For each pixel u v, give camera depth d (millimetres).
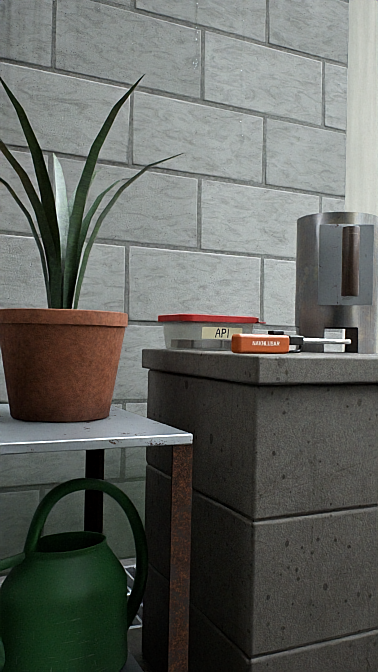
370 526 921
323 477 884
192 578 1002
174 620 816
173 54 1784
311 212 1996
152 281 1756
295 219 1969
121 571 973
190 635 1004
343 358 874
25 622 873
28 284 1607
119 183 1714
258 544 837
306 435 871
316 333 1164
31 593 881
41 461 1622
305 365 845
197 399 1001
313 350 1168
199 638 973
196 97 1817
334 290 1119
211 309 1838
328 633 888
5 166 1582
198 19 1818
